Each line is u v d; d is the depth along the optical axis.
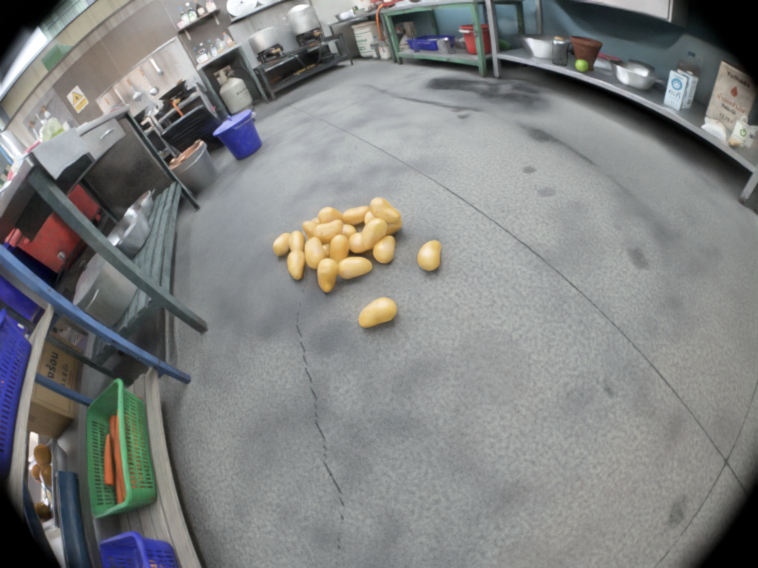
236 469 0.570
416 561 0.375
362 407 0.602
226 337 0.825
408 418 0.563
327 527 0.454
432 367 0.614
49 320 0.331
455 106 1.328
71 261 0.912
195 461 0.599
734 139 0.416
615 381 0.457
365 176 1.104
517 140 1.017
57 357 0.582
